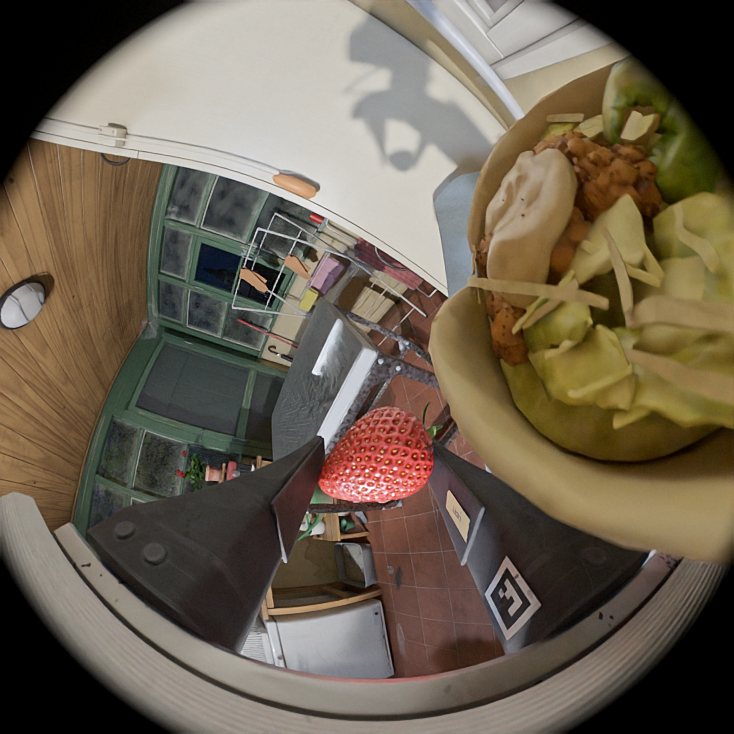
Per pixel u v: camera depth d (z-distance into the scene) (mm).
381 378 680
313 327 1123
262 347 2207
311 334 1113
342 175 331
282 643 503
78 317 497
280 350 2330
